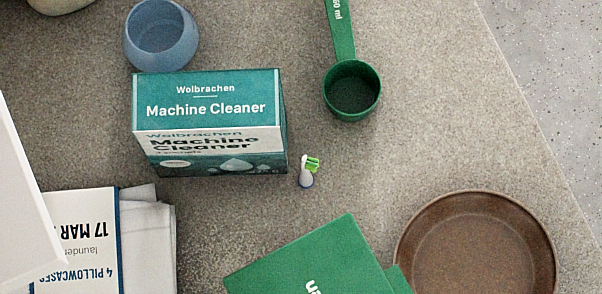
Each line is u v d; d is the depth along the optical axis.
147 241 1.120
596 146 2.085
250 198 1.156
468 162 1.160
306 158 1.078
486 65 1.183
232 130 1.010
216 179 1.161
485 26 1.193
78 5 1.189
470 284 1.127
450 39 1.190
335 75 1.166
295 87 1.181
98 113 1.179
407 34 1.192
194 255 1.144
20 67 1.193
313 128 1.171
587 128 2.093
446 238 1.138
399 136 1.167
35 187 0.609
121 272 1.111
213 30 1.197
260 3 1.203
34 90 1.187
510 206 1.130
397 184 1.156
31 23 1.204
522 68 2.122
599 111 2.100
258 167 1.135
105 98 1.183
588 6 2.147
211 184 1.160
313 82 1.182
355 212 1.151
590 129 2.093
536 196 1.150
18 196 0.596
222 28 1.198
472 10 1.197
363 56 1.188
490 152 1.162
